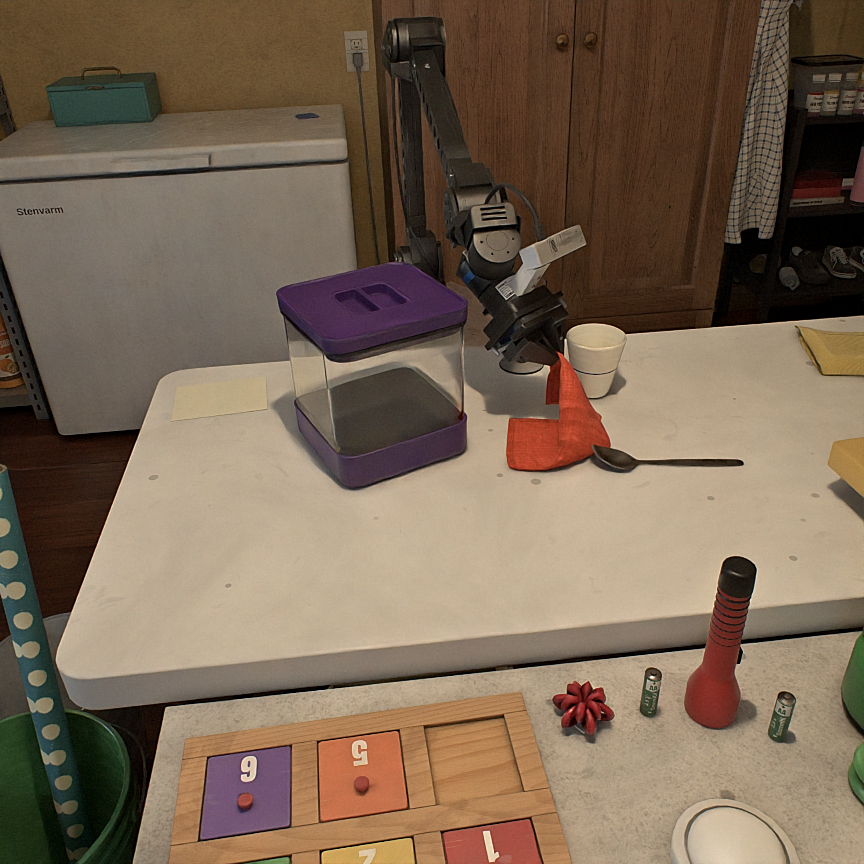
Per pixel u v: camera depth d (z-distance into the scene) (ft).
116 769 3.887
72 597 6.250
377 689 2.499
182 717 2.435
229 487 3.211
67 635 2.557
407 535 2.920
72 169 6.745
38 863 4.200
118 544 2.933
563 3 6.596
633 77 6.954
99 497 7.352
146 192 6.916
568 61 6.828
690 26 6.794
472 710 2.384
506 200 3.386
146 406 7.954
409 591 2.674
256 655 2.460
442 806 2.128
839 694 2.424
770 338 4.170
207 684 2.476
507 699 2.414
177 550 2.893
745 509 2.981
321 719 2.376
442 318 2.966
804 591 2.611
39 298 7.288
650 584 2.663
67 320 7.420
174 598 2.684
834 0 8.612
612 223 7.605
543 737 2.332
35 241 7.027
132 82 7.553
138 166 6.683
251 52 8.268
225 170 6.923
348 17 8.200
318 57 8.359
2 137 8.425
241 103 8.505
